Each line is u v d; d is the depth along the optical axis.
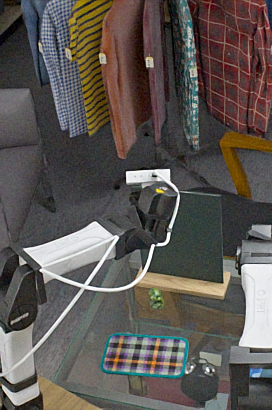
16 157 3.385
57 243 1.346
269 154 4.046
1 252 1.321
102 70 2.993
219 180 3.898
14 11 5.537
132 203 1.540
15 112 3.376
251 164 3.987
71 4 3.141
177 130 4.325
